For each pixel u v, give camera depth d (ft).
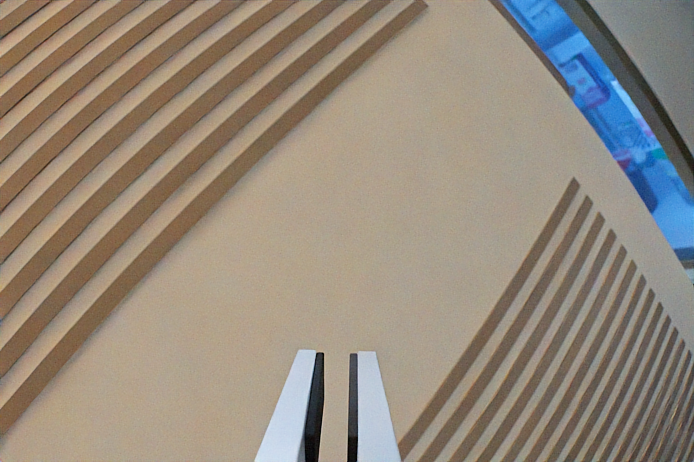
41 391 0.793
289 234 1.038
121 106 0.937
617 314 1.405
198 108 0.994
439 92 1.249
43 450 0.773
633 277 1.462
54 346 0.814
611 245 1.424
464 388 1.147
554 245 1.329
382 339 1.083
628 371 1.397
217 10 1.041
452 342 1.152
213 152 0.994
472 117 1.279
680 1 3.604
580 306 1.331
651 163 5.297
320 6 1.145
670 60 3.289
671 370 1.493
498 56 1.358
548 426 1.228
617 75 3.080
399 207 1.150
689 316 1.588
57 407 0.800
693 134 3.248
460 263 1.193
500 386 1.182
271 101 1.060
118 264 0.894
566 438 1.249
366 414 0.289
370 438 0.264
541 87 1.410
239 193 1.010
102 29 0.933
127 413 0.853
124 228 0.903
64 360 0.817
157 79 0.974
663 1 3.449
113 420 0.840
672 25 3.431
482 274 1.214
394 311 1.105
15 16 0.857
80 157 0.885
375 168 1.141
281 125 1.061
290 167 1.061
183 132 0.975
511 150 1.316
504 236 1.260
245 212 1.009
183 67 0.993
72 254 0.861
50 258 0.836
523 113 1.358
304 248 1.046
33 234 0.834
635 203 1.520
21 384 0.774
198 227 0.967
